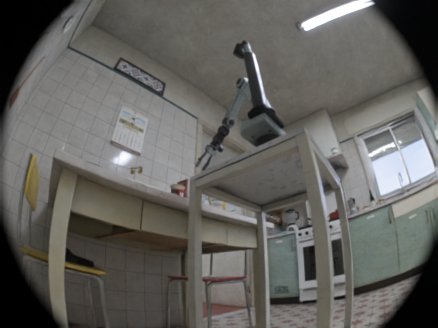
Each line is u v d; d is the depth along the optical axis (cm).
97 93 140.4
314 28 165.6
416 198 129.4
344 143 267.7
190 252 54.2
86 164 49.6
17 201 71.1
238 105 101.2
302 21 158.8
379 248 145.5
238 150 281.9
